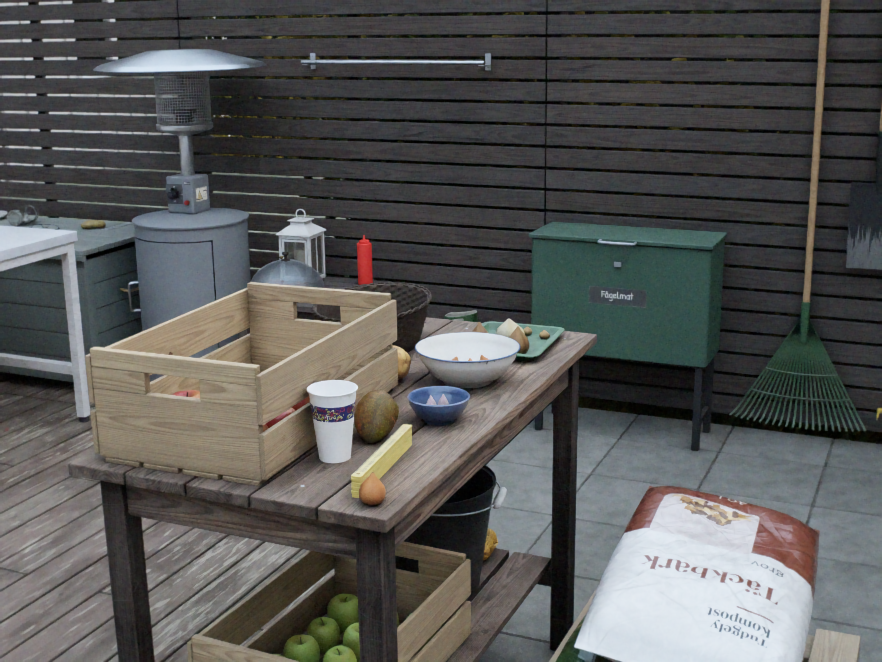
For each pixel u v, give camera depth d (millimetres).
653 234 3947
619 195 4135
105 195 5057
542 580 2711
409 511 1724
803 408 4055
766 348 4055
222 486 1774
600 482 3715
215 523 1845
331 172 4579
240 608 2153
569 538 2644
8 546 3309
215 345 4411
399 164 4451
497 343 2323
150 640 2005
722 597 2021
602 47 4027
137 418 1830
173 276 4317
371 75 4406
